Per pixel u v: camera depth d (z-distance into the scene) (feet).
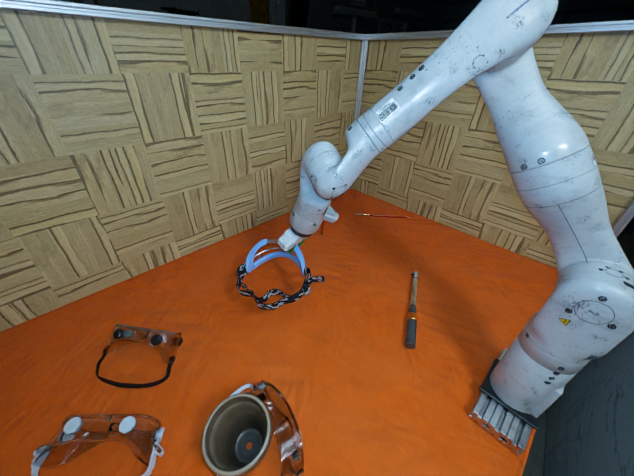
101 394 1.936
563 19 21.721
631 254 6.783
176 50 2.378
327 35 3.299
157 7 12.060
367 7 20.058
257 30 2.714
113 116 2.268
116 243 2.691
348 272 3.066
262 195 3.715
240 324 2.450
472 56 1.171
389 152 4.195
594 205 1.249
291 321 2.487
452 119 3.393
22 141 1.978
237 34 2.662
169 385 1.993
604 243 1.345
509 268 3.177
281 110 3.362
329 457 1.653
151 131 2.499
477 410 1.798
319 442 1.716
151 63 2.296
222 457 1.510
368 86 4.046
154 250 2.987
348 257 3.296
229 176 3.244
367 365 2.146
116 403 1.888
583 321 1.327
